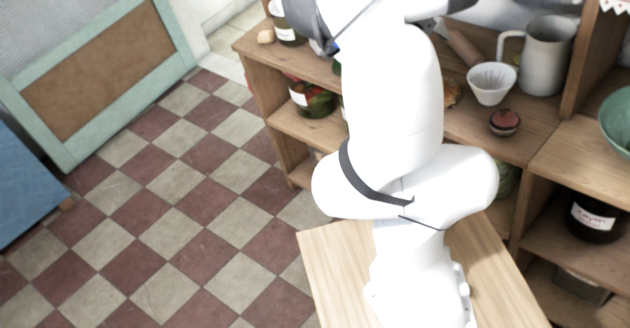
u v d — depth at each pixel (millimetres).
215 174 2442
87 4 2537
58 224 2420
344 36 580
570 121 1267
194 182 2435
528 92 1336
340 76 1510
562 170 1185
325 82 1506
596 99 1295
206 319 1993
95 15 2590
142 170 2541
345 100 622
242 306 2001
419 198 757
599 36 1118
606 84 1320
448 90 1329
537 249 1443
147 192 2446
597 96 1301
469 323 983
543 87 1302
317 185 794
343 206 782
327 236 1166
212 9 3084
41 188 2301
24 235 2415
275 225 2206
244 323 1956
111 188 2503
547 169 1194
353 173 729
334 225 1180
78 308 2122
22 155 2171
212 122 2665
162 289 2109
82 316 2096
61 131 2493
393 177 695
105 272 2209
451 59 1475
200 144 2583
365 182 724
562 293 1698
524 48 1277
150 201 2409
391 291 963
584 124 1254
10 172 2166
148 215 2360
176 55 2825
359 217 797
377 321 1026
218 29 3164
